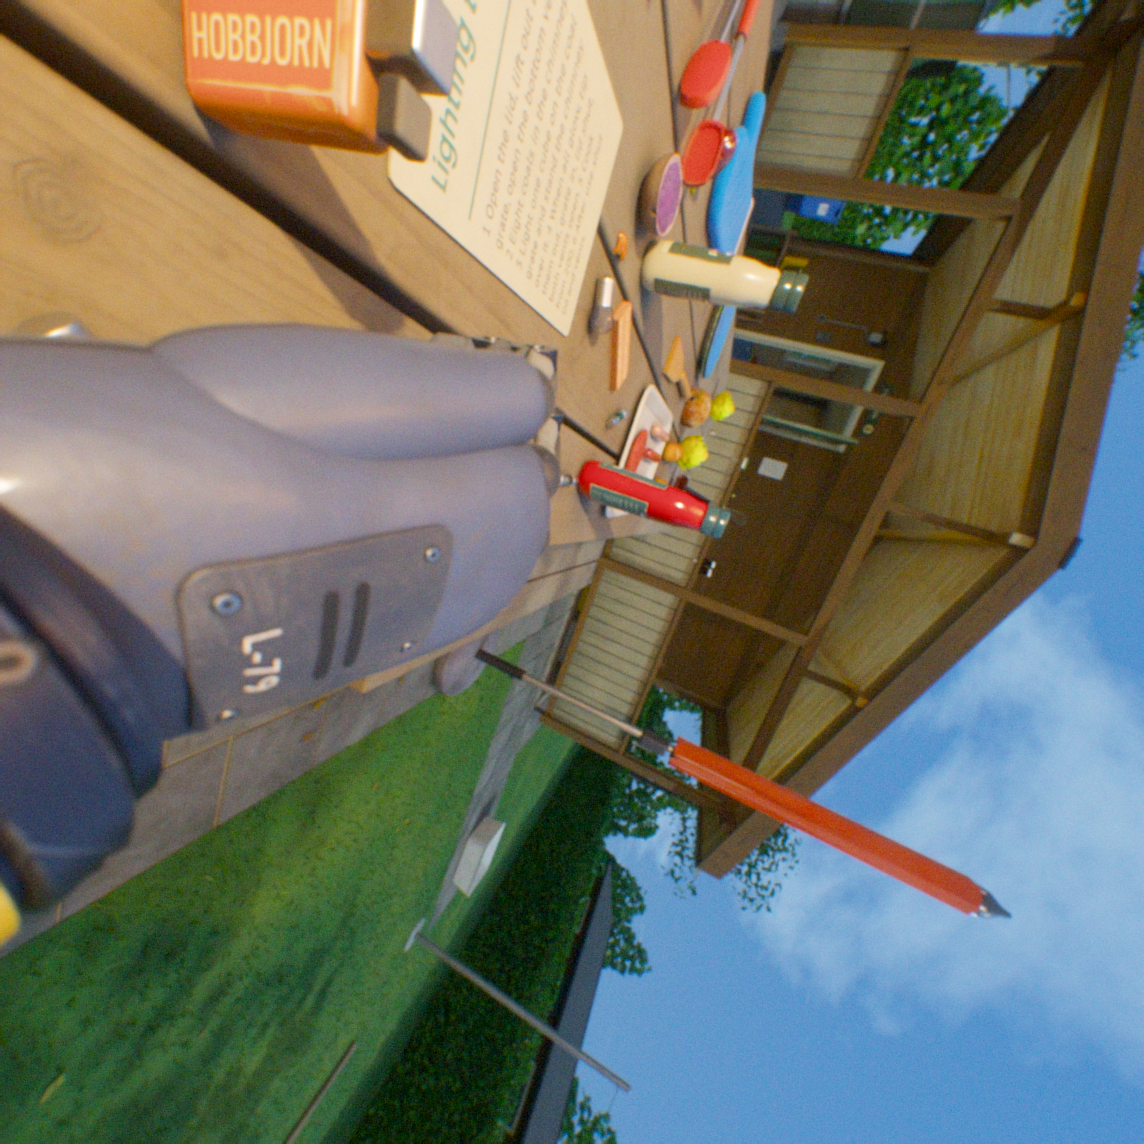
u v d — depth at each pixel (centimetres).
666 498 50.4
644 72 32.6
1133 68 246.6
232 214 13.6
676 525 52.8
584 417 48.3
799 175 312.3
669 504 50.4
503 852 601.0
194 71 11.2
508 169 23.3
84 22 9.9
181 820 107.0
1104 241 252.1
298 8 9.8
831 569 543.3
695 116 44.8
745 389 341.0
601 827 892.9
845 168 306.2
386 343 6.7
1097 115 268.8
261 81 10.6
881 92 295.6
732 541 576.5
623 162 34.8
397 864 250.2
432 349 7.3
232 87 10.9
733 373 342.5
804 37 302.9
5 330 10.5
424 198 19.3
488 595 10.2
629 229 40.6
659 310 59.0
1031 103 334.7
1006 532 288.4
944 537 360.8
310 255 16.2
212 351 5.2
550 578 162.3
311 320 17.0
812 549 547.7
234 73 10.8
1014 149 328.9
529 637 323.1
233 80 10.9
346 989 250.6
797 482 545.0
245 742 115.8
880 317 500.5
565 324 35.7
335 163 15.7
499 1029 524.4
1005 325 336.8
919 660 302.8
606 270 39.3
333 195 16.0
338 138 10.9
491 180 22.5
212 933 131.1
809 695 411.8
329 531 6.0
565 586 187.1
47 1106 101.8
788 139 315.0
